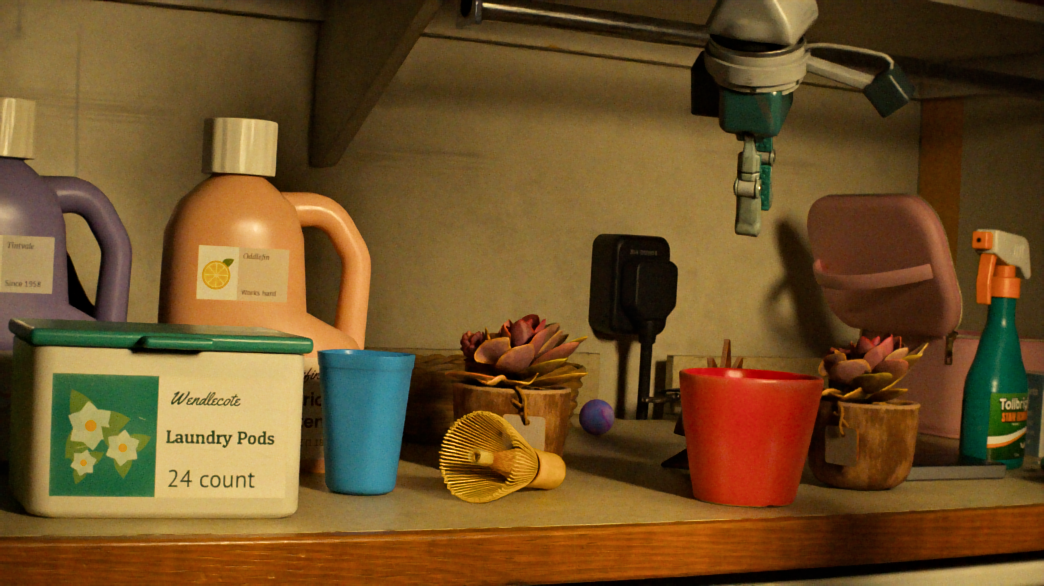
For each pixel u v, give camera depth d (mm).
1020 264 1526
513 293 1893
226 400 1017
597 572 1074
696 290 2009
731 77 1050
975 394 1499
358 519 1057
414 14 1546
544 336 1300
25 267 1142
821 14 1793
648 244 1915
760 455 1192
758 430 1189
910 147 2160
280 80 1752
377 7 1625
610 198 1947
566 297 1925
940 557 1217
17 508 1006
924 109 2159
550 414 1288
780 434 1192
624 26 1553
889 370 1301
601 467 1401
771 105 1056
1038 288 1961
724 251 2026
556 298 1919
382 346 1820
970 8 1676
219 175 1260
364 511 1092
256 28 1737
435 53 1834
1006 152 2018
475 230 1867
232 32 1725
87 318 1184
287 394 1032
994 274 1522
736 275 2036
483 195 1870
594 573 1073
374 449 1152
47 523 962
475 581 1033
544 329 1297
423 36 1827
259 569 966
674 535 1101
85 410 982
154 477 1000
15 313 1139
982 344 1516
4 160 1152
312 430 1259
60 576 910
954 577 1254
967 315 2072
